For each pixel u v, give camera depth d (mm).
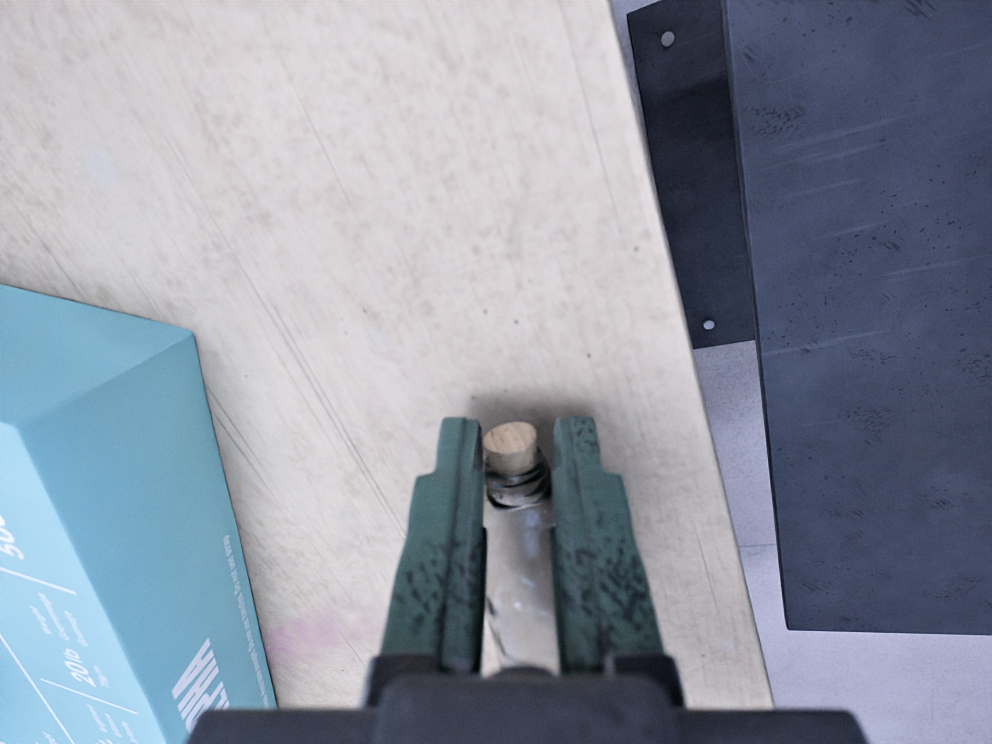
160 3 128
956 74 217
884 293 266
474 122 124
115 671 192
